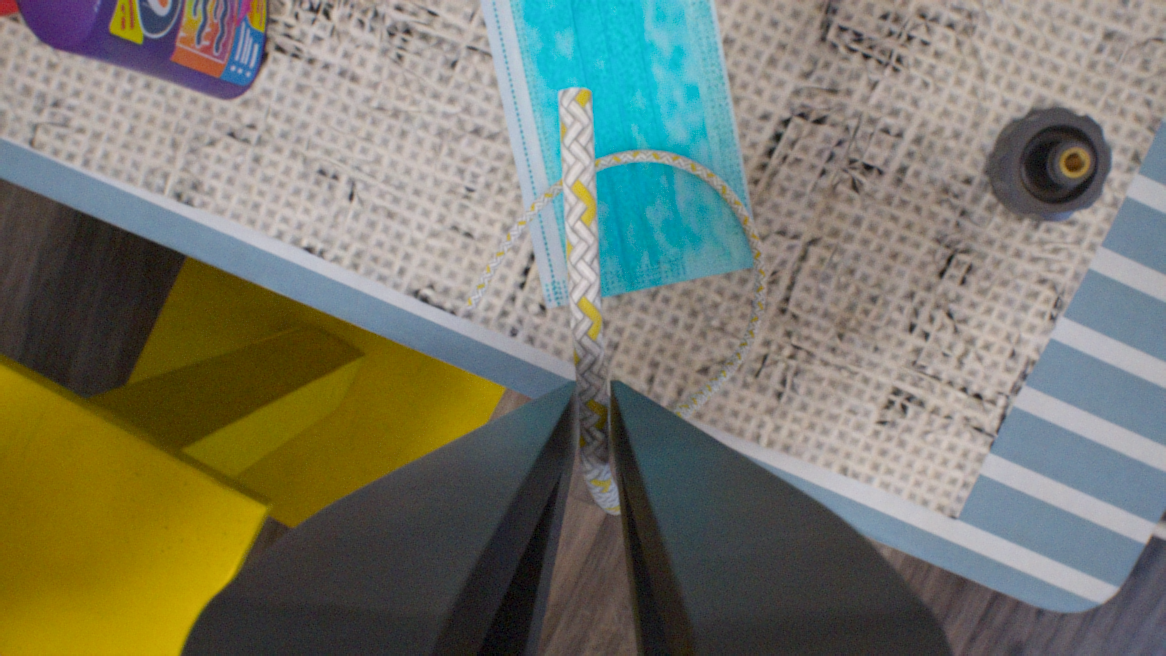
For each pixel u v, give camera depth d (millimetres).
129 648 396
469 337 342
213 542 388
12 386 379
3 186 1204
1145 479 344
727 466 90
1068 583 351
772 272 334
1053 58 320
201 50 282
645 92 323
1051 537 349
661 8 320
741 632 58
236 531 387
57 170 336
